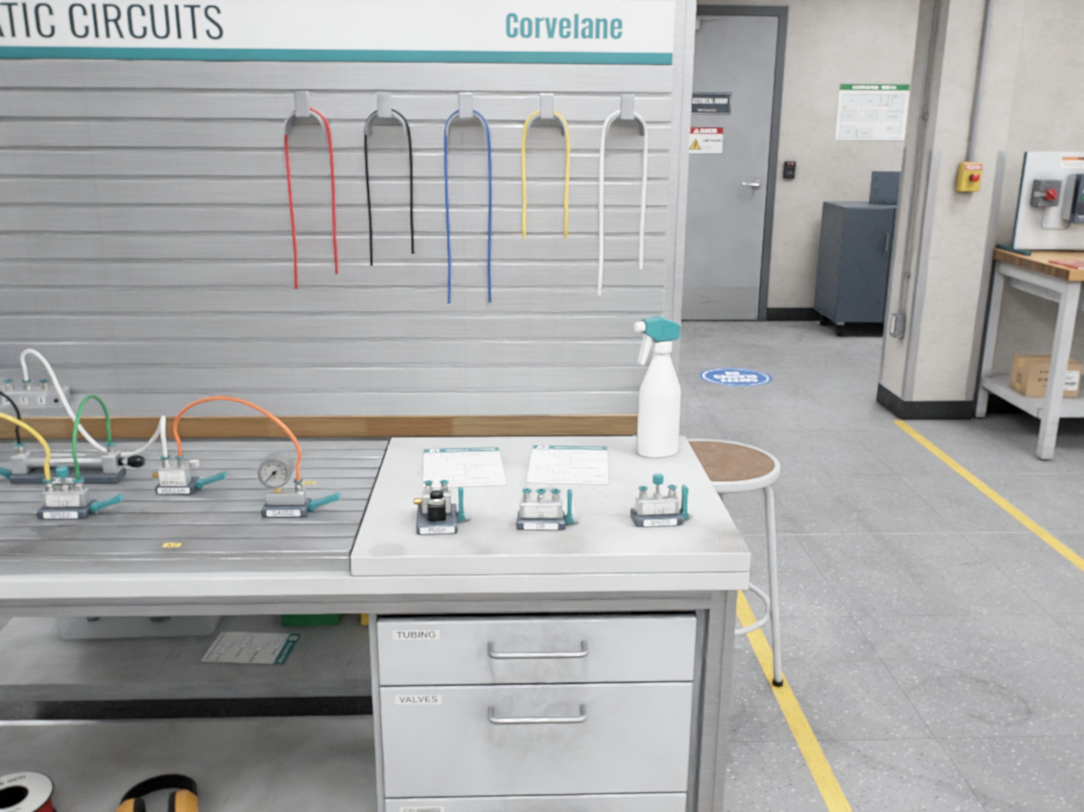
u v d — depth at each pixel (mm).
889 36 6830
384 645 1470
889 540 3562
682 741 1538
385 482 1687
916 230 4794
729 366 6021
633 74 1765
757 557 3416
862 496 3973
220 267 1832
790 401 5291
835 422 4933
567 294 1873
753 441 4635
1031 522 3728
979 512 3821
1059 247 4614
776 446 4567
